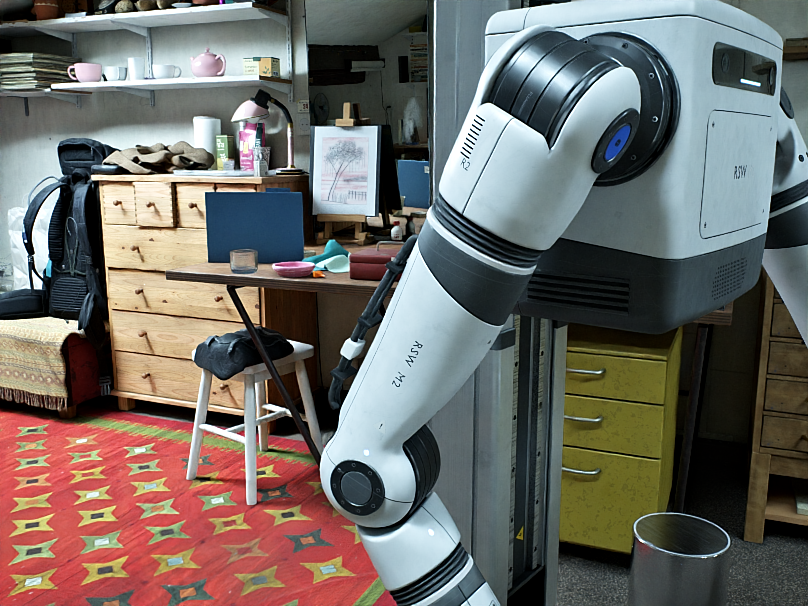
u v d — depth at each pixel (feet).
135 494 8.383
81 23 10.947
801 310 2.891
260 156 10.404
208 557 7.094
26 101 12.505
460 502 2.807
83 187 10.918
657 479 6.440
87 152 11.051
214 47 10.964
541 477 3.057
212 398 10.386
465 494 2.787
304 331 10.754
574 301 2.186
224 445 9.769
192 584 6.655
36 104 12.445
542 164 1.720
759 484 7.264
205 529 7.615
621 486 6.571
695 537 5.609
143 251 10.345
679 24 1.903
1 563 6.993
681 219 1.997
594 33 2.028
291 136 10.339
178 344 10.441
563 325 2.965
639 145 1.924
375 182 9.927
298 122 10.601
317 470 9.010
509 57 1.770
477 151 1.778
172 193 9.977
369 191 9.947
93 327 10.615
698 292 2.162
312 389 11.086
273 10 10.113
